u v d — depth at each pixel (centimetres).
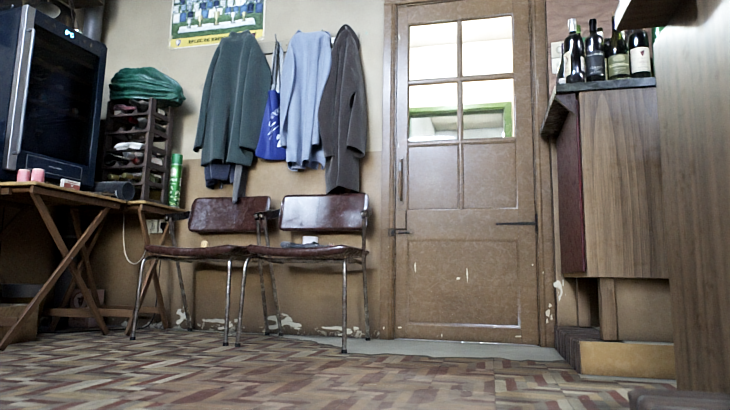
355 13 302.8
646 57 198.4
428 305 268.0
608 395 147.7
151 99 288.6
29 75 231.3
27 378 156.3
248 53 303.6
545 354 225.5
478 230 266.6
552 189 258.3
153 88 291.1
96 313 257.5
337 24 304.6
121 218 321.8
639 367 175.3
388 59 291.5
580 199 194.5
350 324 276.0
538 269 256.3
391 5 296.0
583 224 193.0
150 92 292.6
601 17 263.4
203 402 131.0
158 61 332.6
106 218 314.3
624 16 130.3
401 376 170.2
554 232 253.6
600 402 139.0
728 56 92.6
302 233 290.5
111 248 320.3
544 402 137.7
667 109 134.2
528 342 252.6
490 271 262.9
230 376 165.1
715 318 107.7
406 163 281.4
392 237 275.7
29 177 227.6
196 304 300.2
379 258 277.4
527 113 269.2
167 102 298.1
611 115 194.3
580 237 194.2
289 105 287.8
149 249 254.9
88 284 320.6
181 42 330.0
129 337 258.3
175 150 319.4
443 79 283.7
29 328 237.2
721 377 105.4
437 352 225.5
